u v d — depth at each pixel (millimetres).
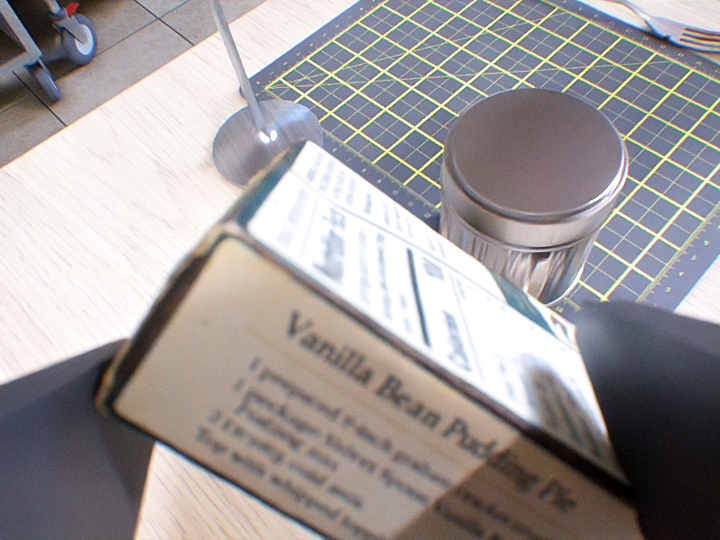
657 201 325
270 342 74
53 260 341
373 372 76
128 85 1522
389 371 75
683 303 296
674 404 70
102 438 81
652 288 299
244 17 442
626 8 412
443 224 282
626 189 331
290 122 368
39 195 367
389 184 346
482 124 254
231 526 259
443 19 418
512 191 235
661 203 324
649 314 83
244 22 439
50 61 1598
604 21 403
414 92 383
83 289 329
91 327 316
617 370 86
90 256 340
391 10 428
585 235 245
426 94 381
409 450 80
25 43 1340
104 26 1657
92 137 390
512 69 387
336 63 403
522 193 234
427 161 353
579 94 371
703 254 306
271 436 79
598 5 416
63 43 1484
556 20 408
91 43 1563
